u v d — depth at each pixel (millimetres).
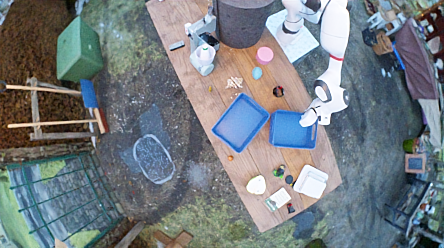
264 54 898
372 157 1639
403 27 1048
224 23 728
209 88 939
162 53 1753
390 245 1505
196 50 776
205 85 959
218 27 800
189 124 1717
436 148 924
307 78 1702
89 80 1760
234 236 1661
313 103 792
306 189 849
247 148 956
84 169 1437
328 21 390
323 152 926
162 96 1735
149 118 1731
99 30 1804
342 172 1651
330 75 595
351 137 1662
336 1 359
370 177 1629
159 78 1743
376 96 1665
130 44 1772
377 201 1603
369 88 1673
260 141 940
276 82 951
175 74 1740
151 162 1715
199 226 1676
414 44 989
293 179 929
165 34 978
